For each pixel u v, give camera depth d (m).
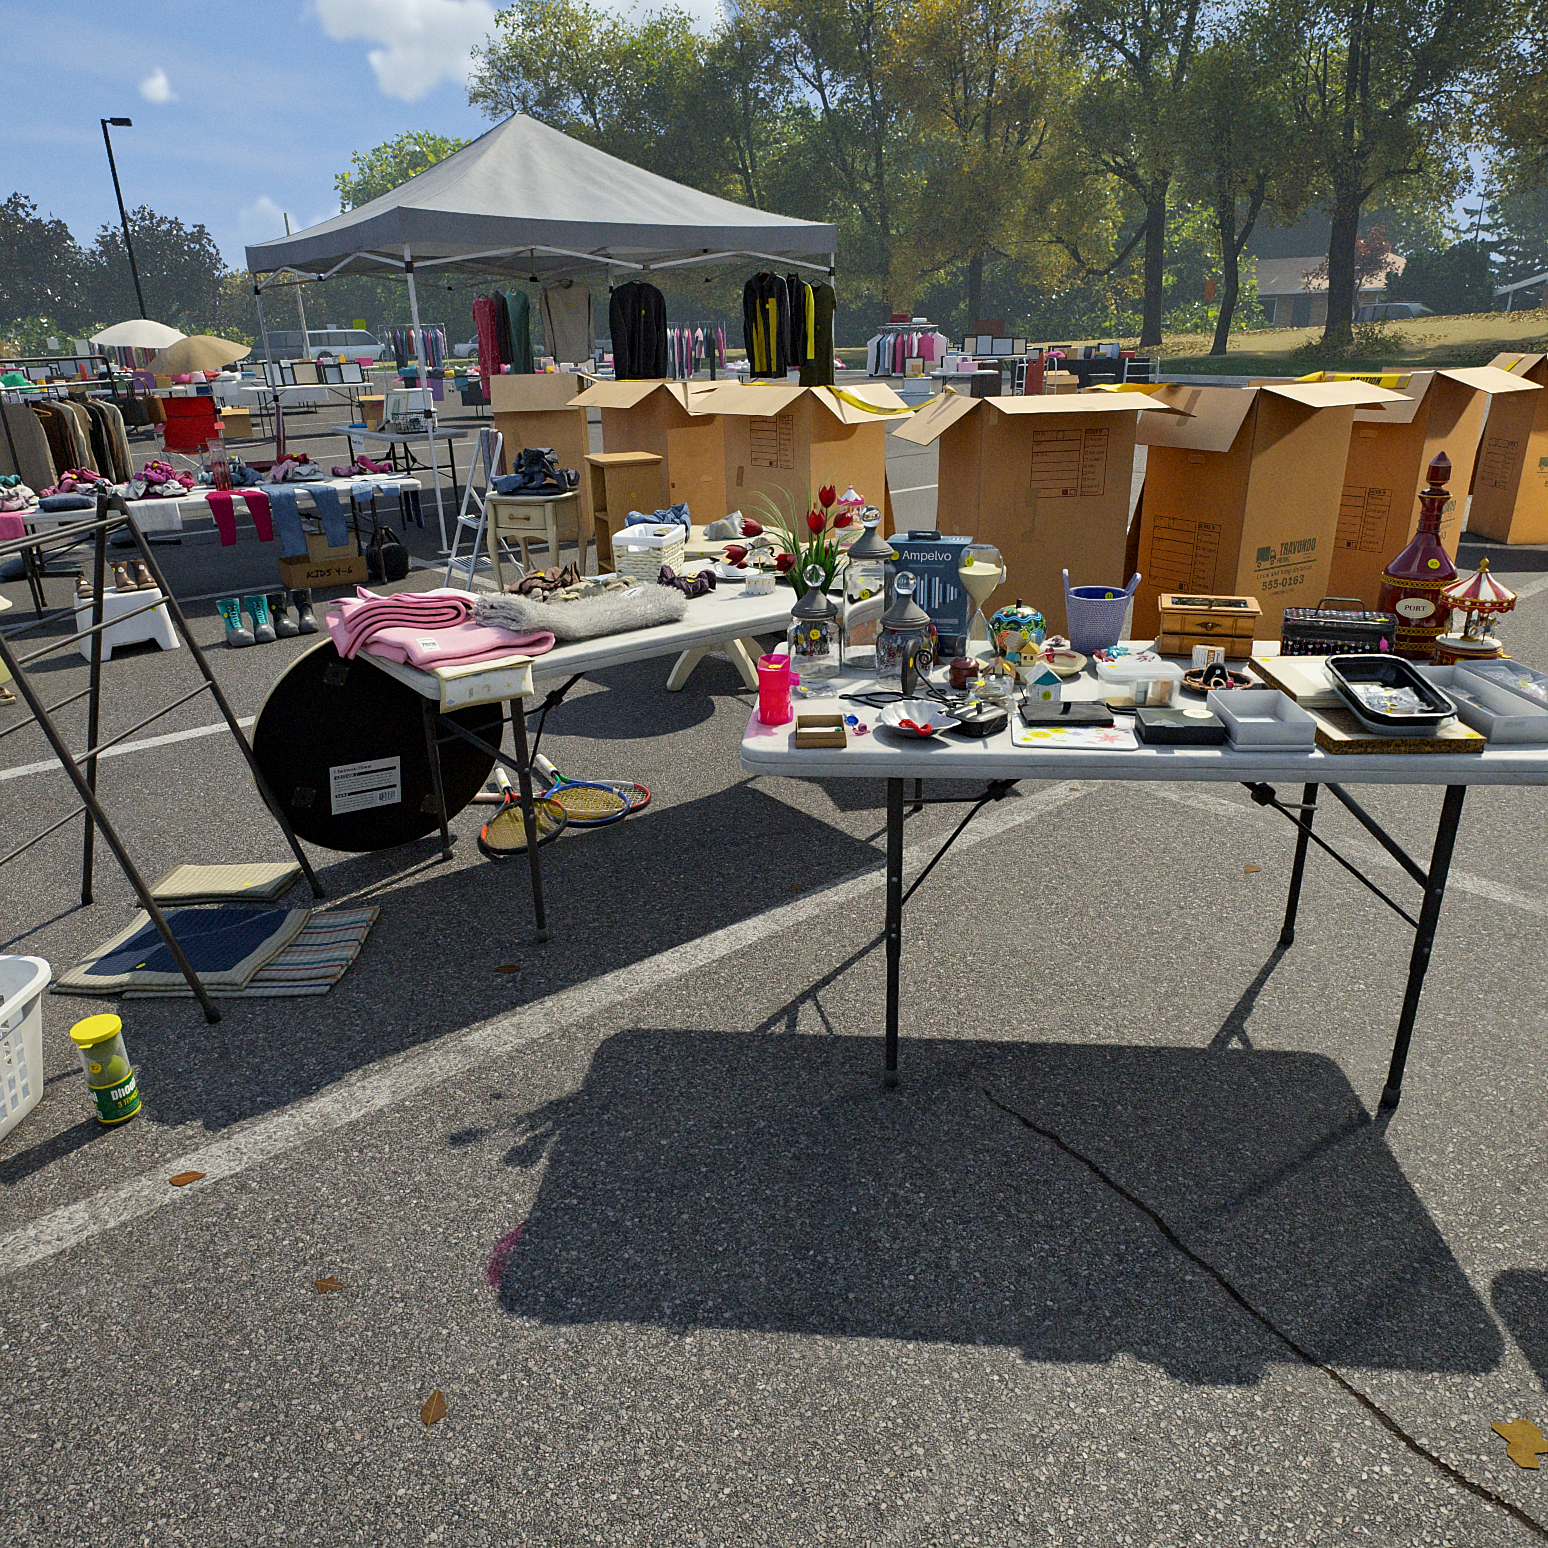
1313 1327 1.713
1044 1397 1.613
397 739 3.266
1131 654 2.427
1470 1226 1.894
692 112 45.290
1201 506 4.681
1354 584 5.683
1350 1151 2.072
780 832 3.446
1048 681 2.172
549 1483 1.510
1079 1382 1.635
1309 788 2.615
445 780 3.419
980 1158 2.079
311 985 2.674
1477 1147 2.073
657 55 44.894
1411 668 2.016
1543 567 6.716
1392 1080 2.171
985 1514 1.457
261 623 5.800
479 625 2.696
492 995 2.634
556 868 3.252
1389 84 29.902
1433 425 5.281
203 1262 1.889
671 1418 1.597
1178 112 34.250
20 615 6.509
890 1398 1.618
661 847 3.367
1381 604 2.425
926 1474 1.509
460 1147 2.142
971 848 3.308
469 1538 1.444
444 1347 1.718
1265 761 1.901
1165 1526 1.436
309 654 3.007
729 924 2.921
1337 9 29.683
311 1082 2.341
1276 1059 2.334
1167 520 4.846
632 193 8.973
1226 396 4.452
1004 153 41.350
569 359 9.585
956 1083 2.286
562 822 3.373
